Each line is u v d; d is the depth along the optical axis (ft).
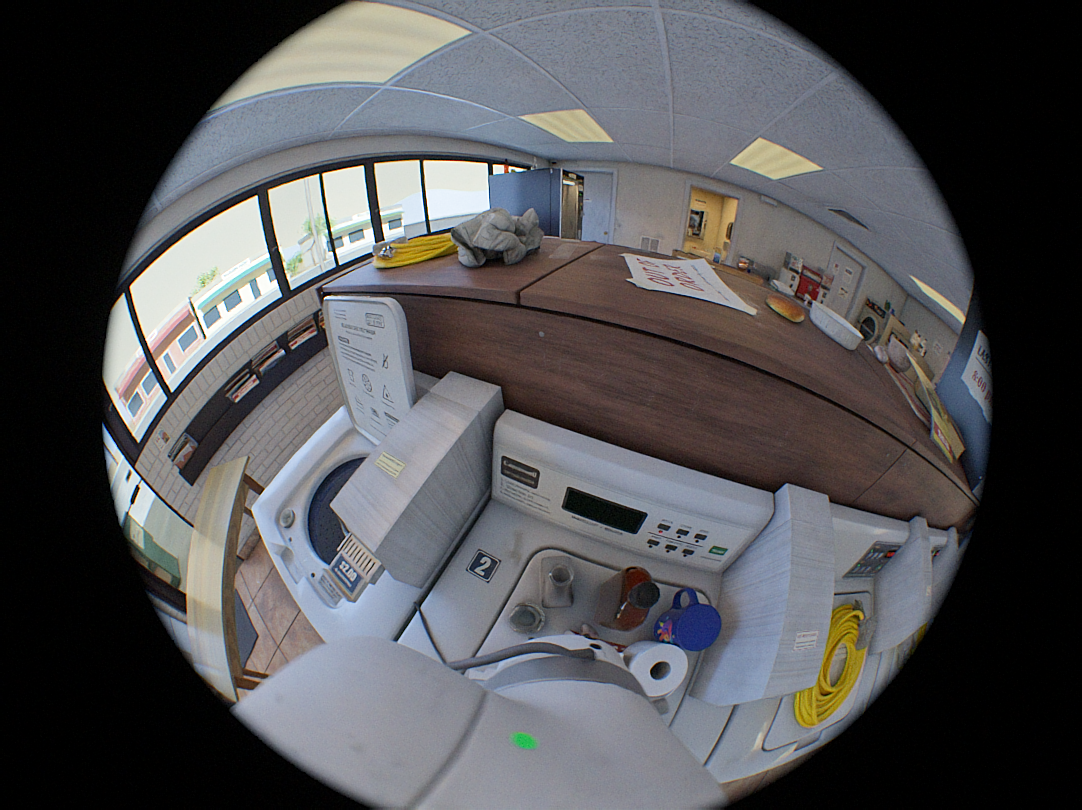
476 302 1.250
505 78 1.930
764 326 0.926
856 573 0.659
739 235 8.695
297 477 1.618
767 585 0.717
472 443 1.384
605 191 10.513
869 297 5.460
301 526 1.362
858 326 6.658
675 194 8.959
